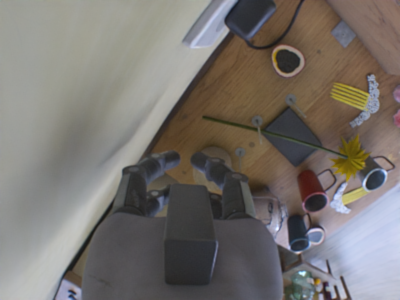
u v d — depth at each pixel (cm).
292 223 48.0
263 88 36.5
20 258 7.1
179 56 13.5
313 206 39.4
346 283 200.7
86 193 13.5
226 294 5.7
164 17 6.5
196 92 38.8
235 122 40.6
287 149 40.5
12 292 9.1
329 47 30.3
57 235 11.1
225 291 5.8
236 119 40.3
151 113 19.6
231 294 5.7
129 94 9.5
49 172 5.8
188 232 5.2
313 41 30.4
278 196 48.0
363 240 158.4
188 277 5.5
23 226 5.8
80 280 26.0
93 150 9.5
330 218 49.4
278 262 8.5
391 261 169.2
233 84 37.0
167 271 5.4
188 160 46.7
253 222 9.0
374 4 19.8
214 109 40.0
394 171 39.4
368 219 144.7
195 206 6.5
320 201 39.0
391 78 30.2
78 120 6.0
